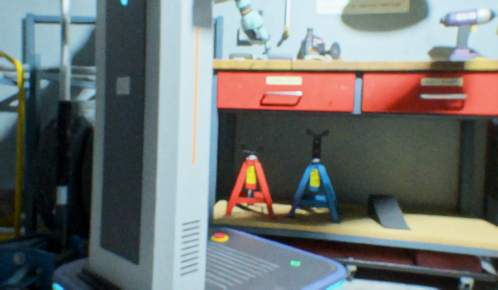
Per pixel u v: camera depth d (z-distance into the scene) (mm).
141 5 696
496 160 1798
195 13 680
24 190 2195
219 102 1530
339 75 1461
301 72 1481
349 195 1982
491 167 1832
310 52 1890
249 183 1670
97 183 813
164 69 662
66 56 1346
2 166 2260
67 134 1352
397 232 1466
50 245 1352
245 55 1814
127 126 730
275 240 1678
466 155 1845
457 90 1404
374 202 1633
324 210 1783
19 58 2231
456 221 1700
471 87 1398
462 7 1891
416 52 1923
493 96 1389
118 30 752
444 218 1745
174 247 670
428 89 1417
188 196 687
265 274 877
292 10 2005
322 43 1711
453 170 1910
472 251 1414
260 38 1730
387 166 1953
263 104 1504
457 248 1421
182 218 679
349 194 1982
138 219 701
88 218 1543
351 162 1977
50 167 1507
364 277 1580
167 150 665
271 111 1527
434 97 1383
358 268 1675
